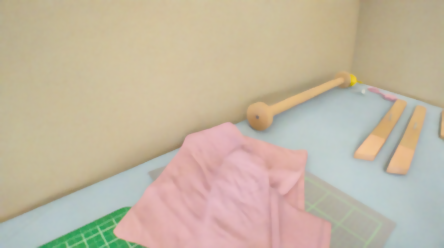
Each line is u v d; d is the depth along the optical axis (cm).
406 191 37.0
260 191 32.6
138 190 38.7
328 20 83.6
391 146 51.1
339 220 32.3
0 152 28.4
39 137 32.4
